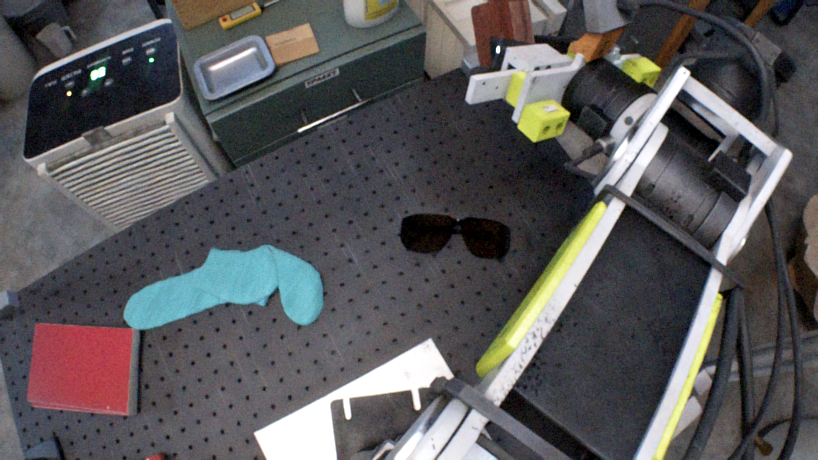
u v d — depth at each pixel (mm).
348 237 648
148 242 638
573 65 329
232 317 602
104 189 954
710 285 182
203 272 607
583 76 326
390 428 537
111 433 533
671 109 296
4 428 1203
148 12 1885
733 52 225
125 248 633
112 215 1056
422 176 686
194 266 632
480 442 178
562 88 336
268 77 724
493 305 617
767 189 199
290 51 740
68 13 1908
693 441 137
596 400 149
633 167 211
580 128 326
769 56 220
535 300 165
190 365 575
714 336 1389
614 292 174
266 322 601
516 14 382
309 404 556
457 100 738
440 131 716
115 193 987
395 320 607
